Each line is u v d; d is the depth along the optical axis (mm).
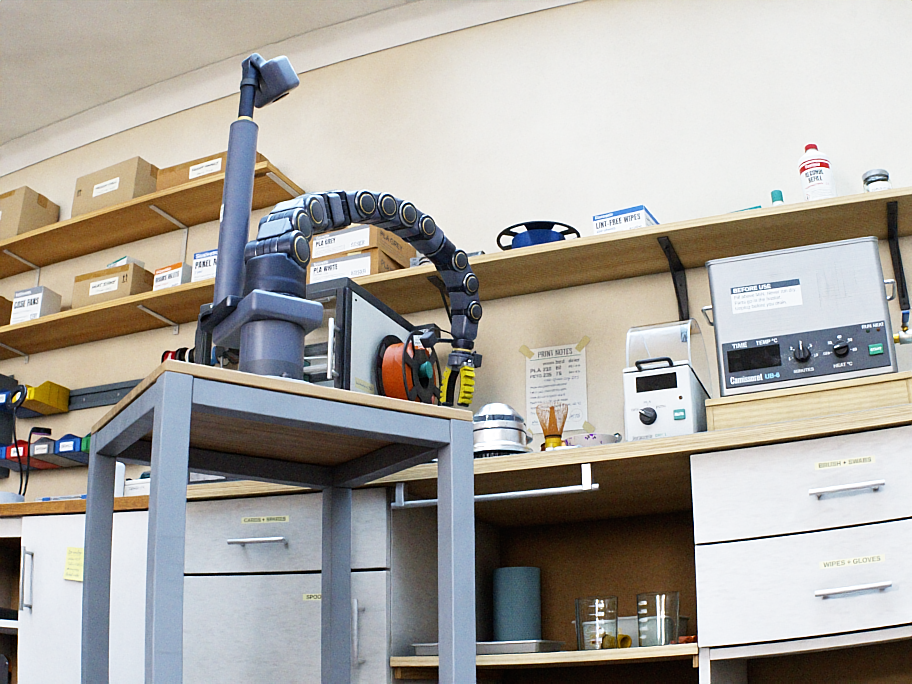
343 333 2050
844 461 1491
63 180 3370
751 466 1554
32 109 3266
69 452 2739
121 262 2883
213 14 2838
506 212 2580
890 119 2216
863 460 1478
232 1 2783
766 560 1498
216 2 2782
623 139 2504
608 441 1783
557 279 2397
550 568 2230
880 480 1426
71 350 3091
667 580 2112
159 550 1160
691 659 2035
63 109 3285
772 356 1686
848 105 2273
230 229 1660
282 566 1849
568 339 2407
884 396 1546
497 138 2659
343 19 2895
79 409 2997
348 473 1691
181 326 2917
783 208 2042
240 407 1275
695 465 1594
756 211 2066
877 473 1462
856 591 1393
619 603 2140
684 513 2142
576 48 2645
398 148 2783
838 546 1455
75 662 2046
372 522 1801
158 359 2918
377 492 1815
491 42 2767
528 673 2174
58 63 3014
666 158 2439
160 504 1177
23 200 3136
